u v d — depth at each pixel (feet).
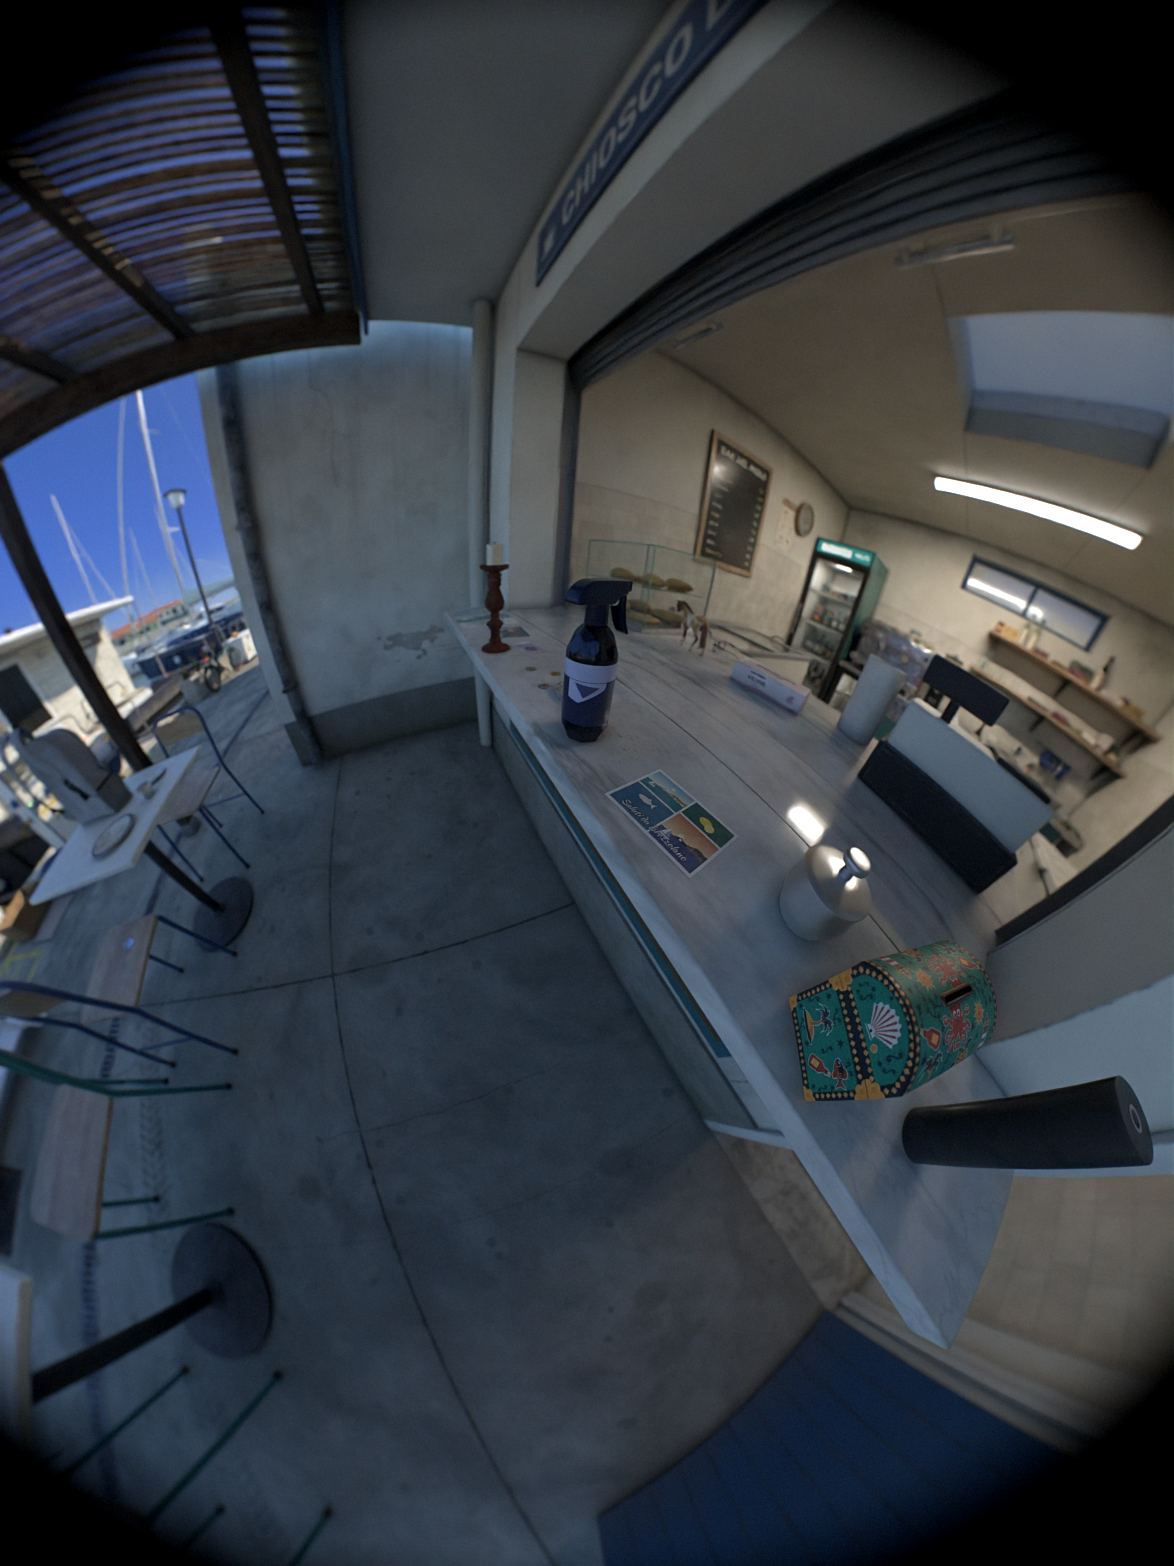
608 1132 2.075
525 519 3.154
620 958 3.279
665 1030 2.600
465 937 3.766
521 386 1.850
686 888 0.970
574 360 1.703
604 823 1.170
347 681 5.537
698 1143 1.882
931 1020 0.262
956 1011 0.253
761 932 0.836
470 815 5.354
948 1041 0.227
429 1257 0.908
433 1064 2.521
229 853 4.060
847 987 0.469
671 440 3.267
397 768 6.170
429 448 3.258
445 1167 1.674
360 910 3.828
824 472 4.010
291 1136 1.475
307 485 2.783
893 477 2.628
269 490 2.492
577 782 1.331
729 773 1.452
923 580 4.218
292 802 5.213
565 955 3.687
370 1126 1.840
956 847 0.926
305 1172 1.238
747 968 0.750
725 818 1.218
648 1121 2.142
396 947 3.525
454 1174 1.631
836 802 1.344
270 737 6.979
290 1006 2.597
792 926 0.803
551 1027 2.993
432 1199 1.386
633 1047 2.810
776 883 0.975
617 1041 2.872
